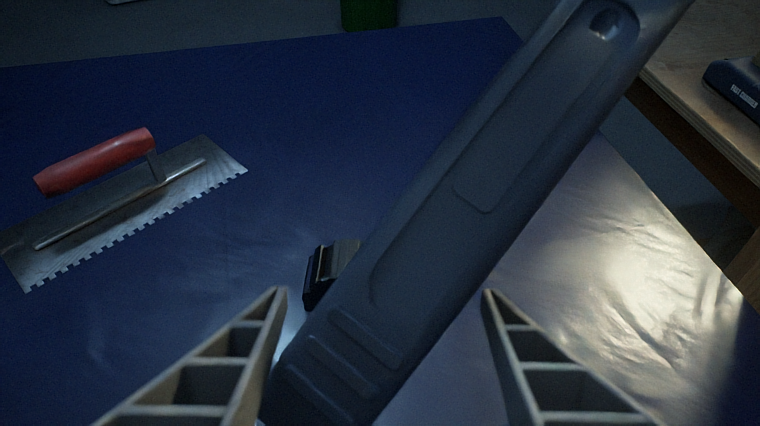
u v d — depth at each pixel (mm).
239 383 104
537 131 128
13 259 584
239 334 125
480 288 561
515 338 124
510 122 128
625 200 656
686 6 142
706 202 1708
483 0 2741
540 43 133
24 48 2365
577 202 653
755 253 665
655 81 745
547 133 128
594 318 536
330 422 128
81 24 2528
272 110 785
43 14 2596
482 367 498
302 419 130
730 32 834
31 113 775
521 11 2655
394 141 735
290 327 527
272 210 640
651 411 469
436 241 125
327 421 128
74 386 483
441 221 126
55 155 710
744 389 485
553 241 608
